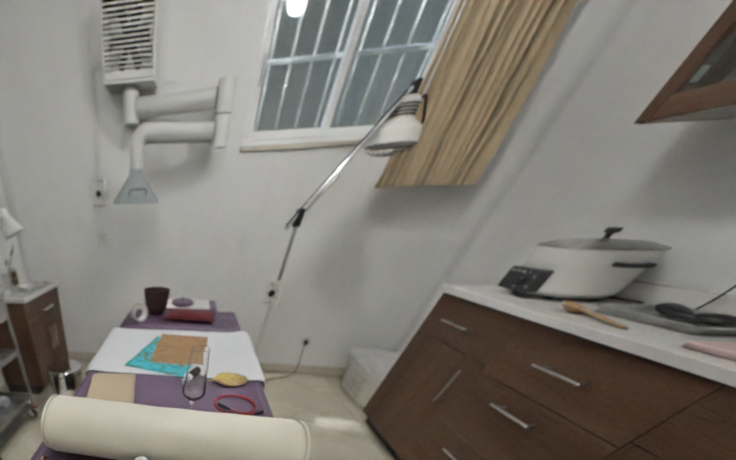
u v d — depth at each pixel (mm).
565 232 1321
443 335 1380
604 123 1235
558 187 1367
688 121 1020
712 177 958
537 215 1437
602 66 1263
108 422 607
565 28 1263
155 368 1089
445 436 1309
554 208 1372
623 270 999
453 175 1498
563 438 916
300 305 2181
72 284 2401
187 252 2093
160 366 1102
